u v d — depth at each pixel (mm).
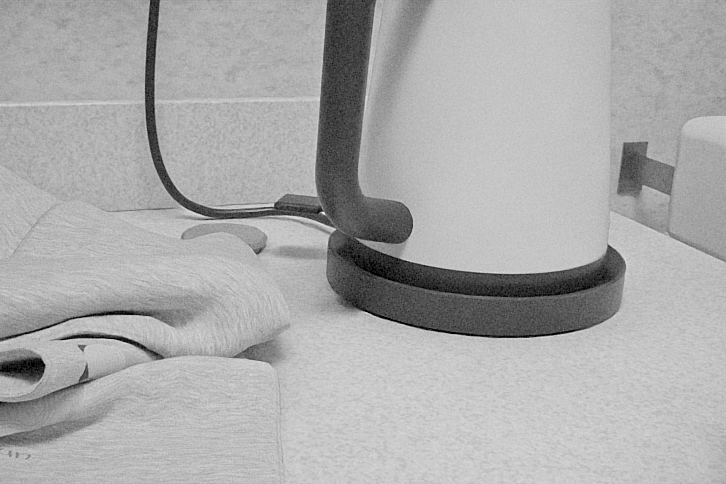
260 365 466
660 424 469
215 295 474
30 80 717
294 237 715
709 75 935
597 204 581
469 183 550
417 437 446
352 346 537
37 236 532
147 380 433
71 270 460
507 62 537
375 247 588
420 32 552
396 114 568
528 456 434
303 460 422
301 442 436
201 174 768
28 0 701
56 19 711
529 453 437
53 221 541
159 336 465
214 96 769
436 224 559
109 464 401
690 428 467
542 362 530
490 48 536
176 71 753
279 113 777
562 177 557
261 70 777
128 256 478
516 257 558
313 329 557
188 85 759
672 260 708
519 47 536
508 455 434
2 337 447
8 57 707
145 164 750
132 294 461
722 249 823
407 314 565
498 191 550
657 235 765
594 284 605
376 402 476
